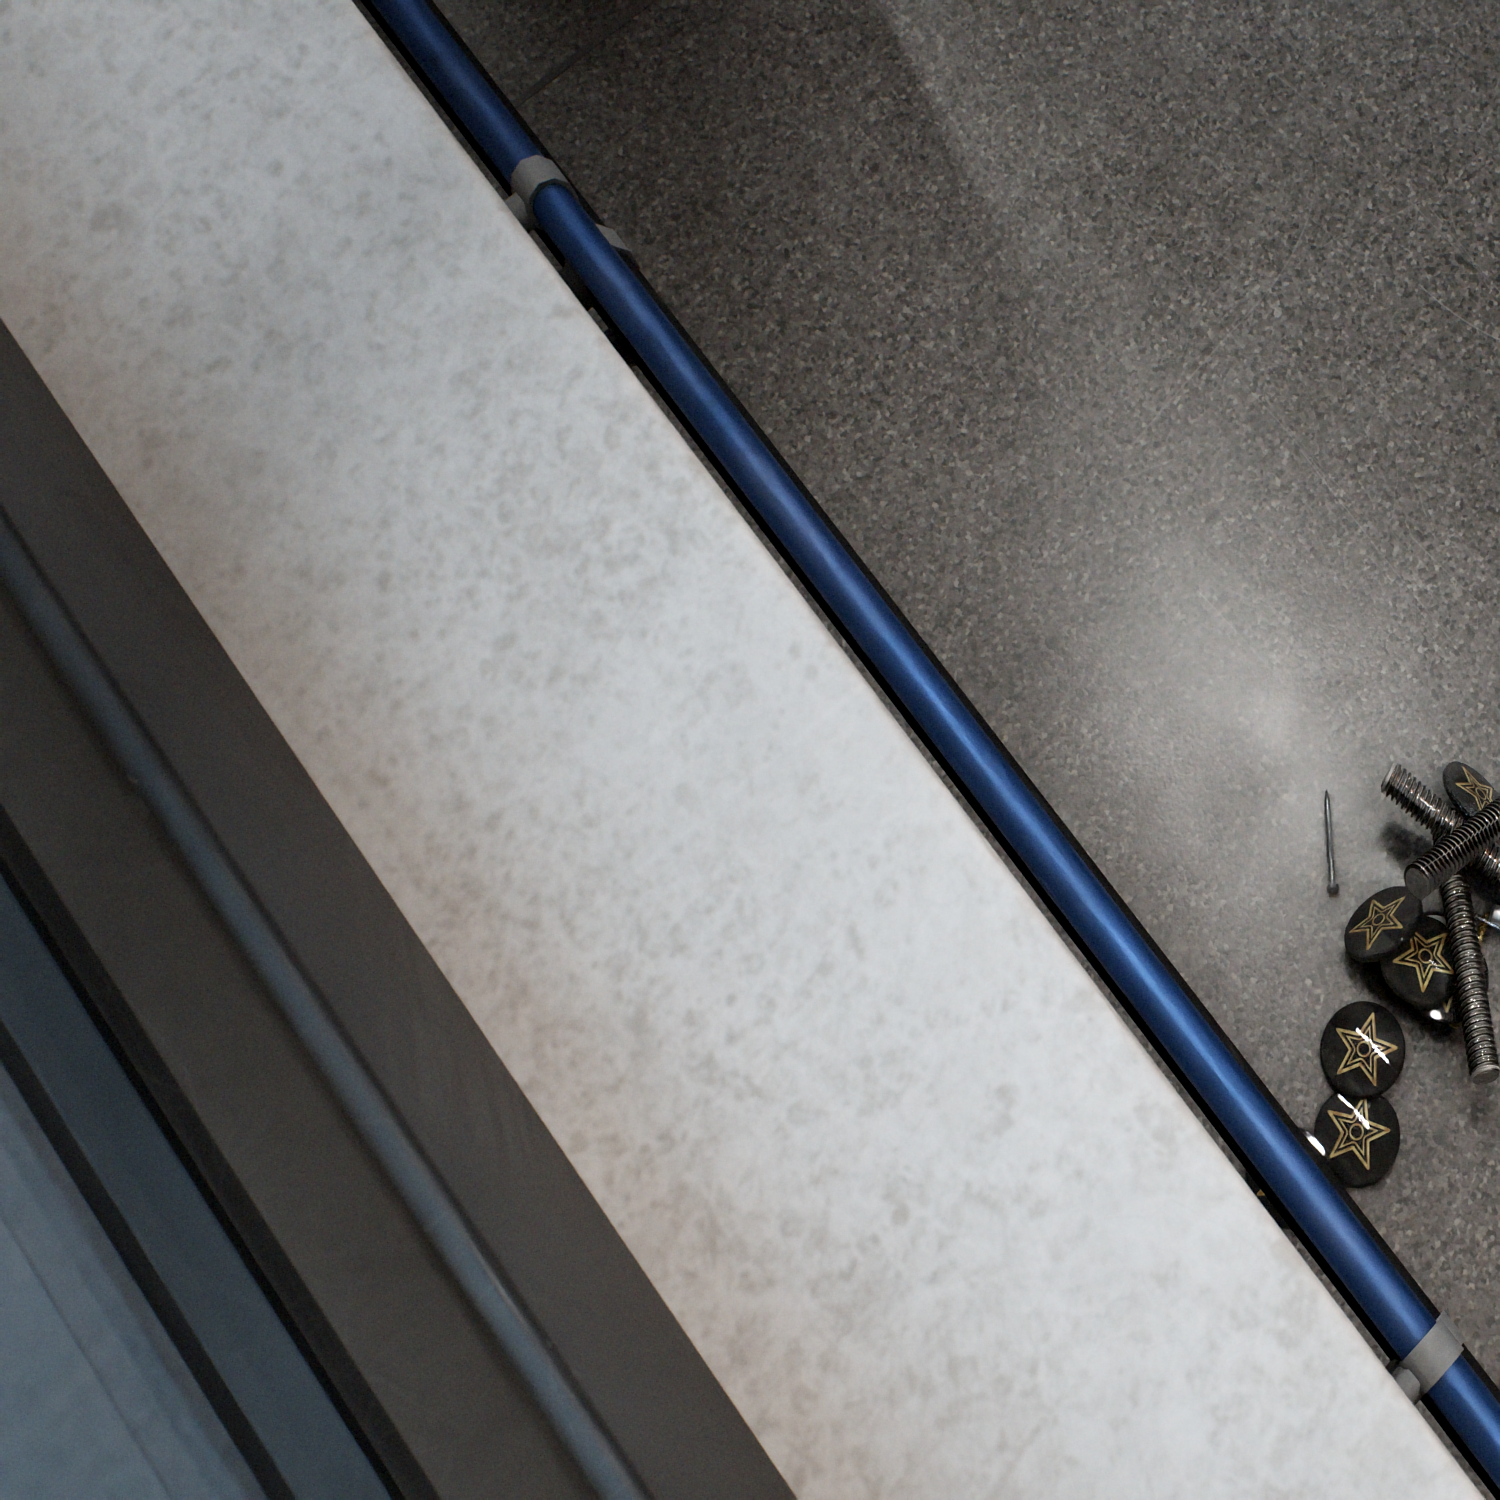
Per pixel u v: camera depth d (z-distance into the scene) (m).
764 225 0.971
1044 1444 0.354
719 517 0.402
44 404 0.388
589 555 0.398
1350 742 0.910
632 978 0.374
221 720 0.350
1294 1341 0.362
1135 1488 0.353
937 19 1.010
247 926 0.300
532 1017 0.371
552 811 0.383
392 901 0.372
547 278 0.416
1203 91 1.007
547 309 0.413
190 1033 0.286
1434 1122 0.862
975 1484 0.352
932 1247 0.363
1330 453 0.952
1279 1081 0.863
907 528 0.929
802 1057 0.372
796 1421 0.353
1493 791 0.899
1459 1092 0.866
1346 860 0.894
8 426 0.354
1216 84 1.009
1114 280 0.973
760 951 0.377
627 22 1.000
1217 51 1.014
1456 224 0.993
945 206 0.979
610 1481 0.280
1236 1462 0.355
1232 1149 0.711
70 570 0.329
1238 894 0.886
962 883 0.383
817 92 0.994
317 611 0.392
